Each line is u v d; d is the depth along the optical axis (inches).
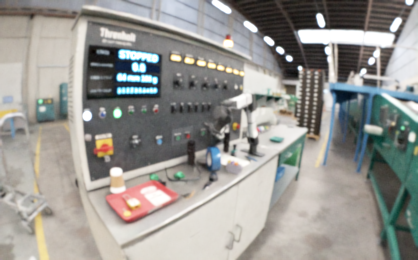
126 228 19.33
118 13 23.44
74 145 27.15
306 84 231.48
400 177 42.31
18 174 78.17
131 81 29.75
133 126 31.82
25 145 134.07
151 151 35.78
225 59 50.30
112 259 24.44
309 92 230.19
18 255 28.71
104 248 27.28
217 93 49.74
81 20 20.65
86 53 22.70
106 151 27.73
